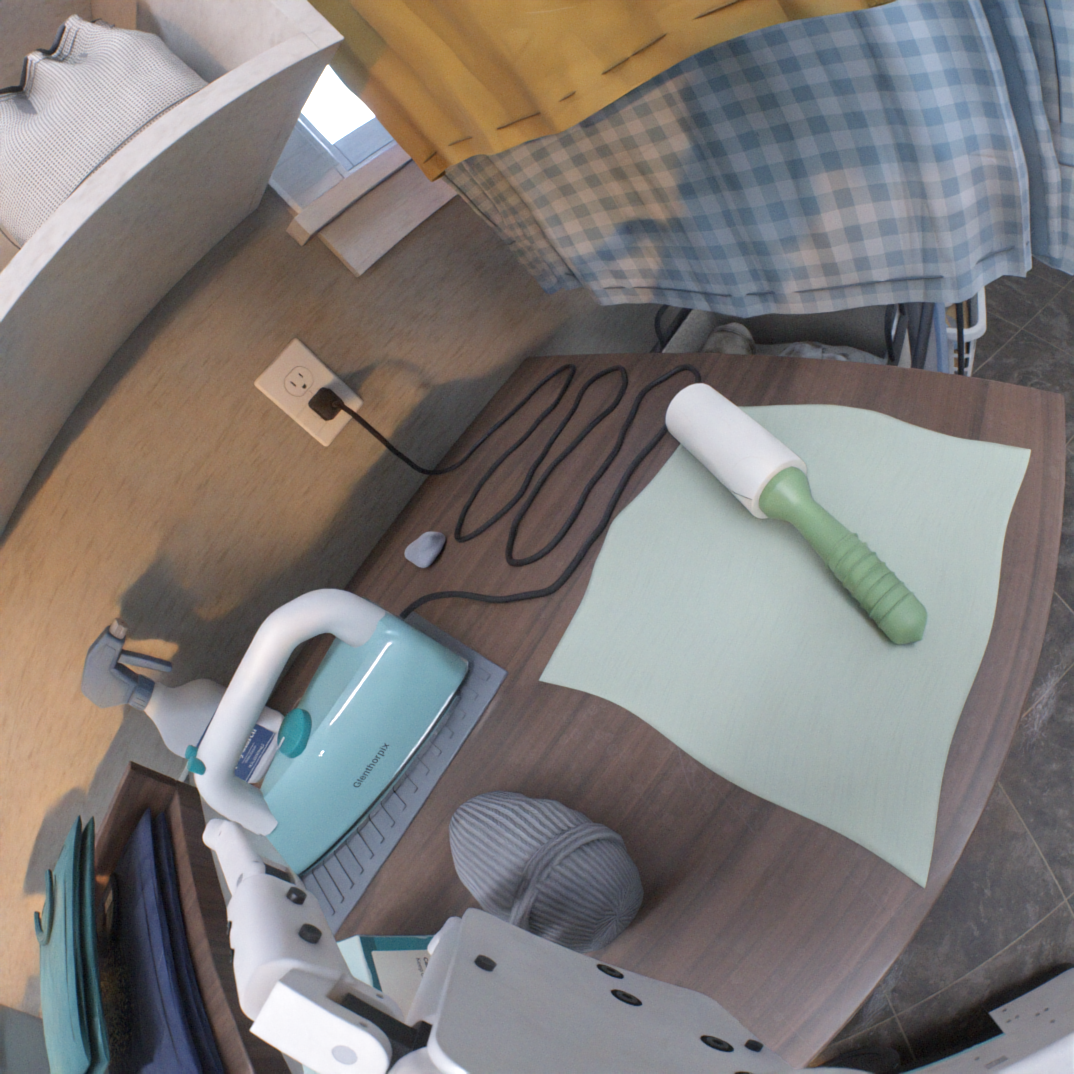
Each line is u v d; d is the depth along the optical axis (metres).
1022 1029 0.190
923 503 0.241
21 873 0.307
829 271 0.291
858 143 0.189
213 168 0.205
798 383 0.354
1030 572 0.177
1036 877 0.439
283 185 0.384
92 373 0.316
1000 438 0.222
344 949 0.179
